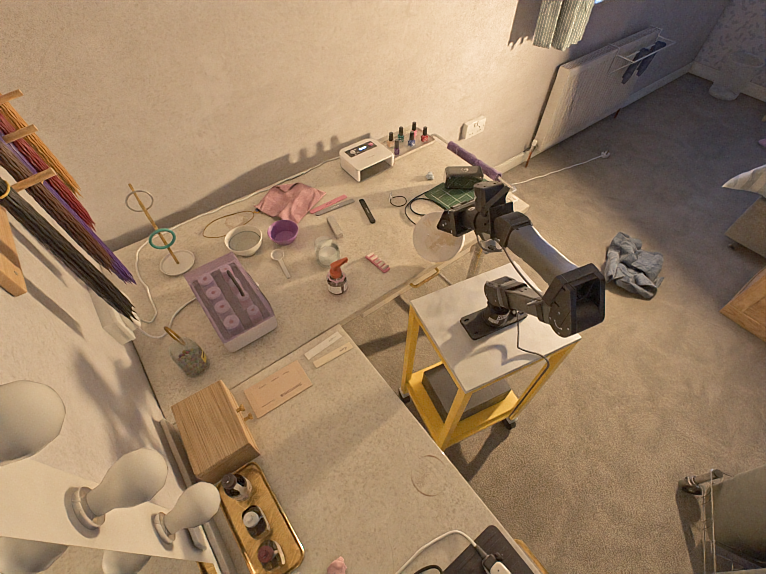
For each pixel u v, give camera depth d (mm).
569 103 2501
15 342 499
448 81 1859
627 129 3078
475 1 1653
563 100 2424
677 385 1802
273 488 851
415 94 1784
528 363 1050
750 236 2202
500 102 2214
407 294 2105
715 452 1626
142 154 1243
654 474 1574
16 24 900
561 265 787
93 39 997
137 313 1121
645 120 3158
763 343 1936
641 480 1560
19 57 937
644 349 1913
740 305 1952
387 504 834
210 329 1090
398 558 777
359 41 1448
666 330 1978
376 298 1157
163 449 809
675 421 1702
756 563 1283
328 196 1430
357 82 1556
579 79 2382
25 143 755
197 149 1340
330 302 1147
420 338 1943
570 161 2824
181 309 1130
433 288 2130
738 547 1261
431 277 1302
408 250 1272
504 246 932
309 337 1076
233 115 1340
